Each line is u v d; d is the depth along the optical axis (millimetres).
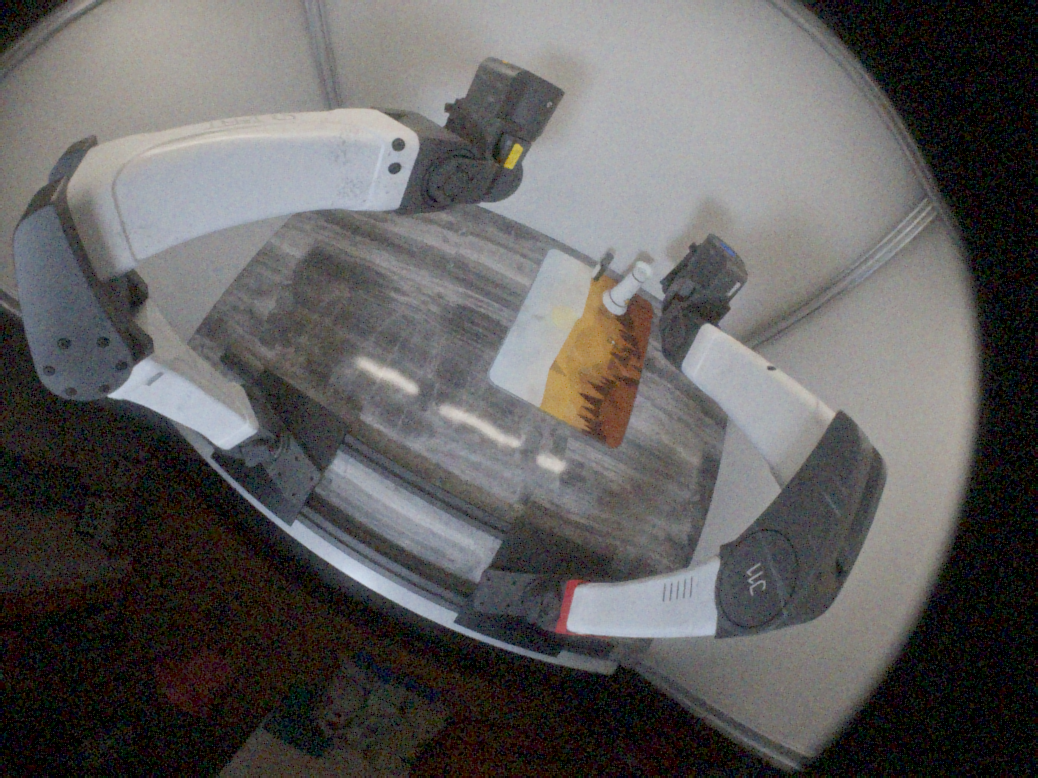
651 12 143
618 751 459
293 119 113
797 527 62
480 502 455
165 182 84
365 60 413
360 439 489
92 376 100
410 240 630
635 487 454
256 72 334
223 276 570
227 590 994
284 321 564
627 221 487
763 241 306
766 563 71
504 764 465
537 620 274
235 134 95
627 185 423
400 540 434
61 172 52
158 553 1014
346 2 286
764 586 64
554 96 158
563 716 757
